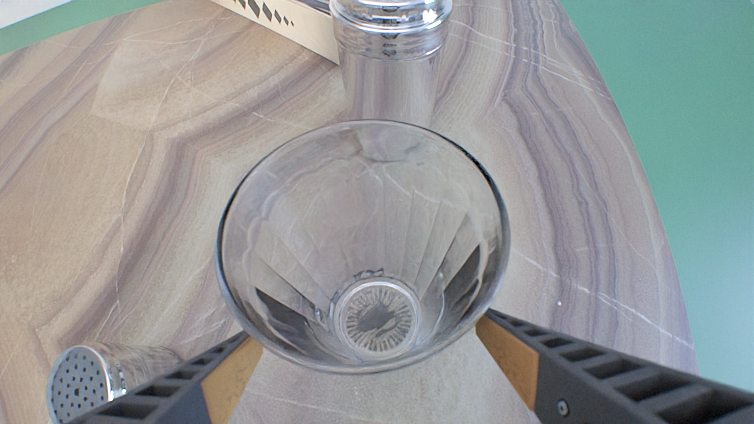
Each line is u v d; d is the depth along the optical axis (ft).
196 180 0.873
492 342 0.276
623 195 0.794
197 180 0.873
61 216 0.864
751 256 0.704
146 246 0.809
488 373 0.663
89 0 1.392
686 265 0.714
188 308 0.744
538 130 0.879
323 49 0.976
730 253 0.713
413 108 0.651
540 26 1.054
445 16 0.475
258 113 0.945
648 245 0.739
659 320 0.668
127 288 0.768
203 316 0.736
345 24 0.480
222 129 0.932
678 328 0.655
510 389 0.647
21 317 0.746
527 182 0.821
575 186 0.811
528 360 0.206
